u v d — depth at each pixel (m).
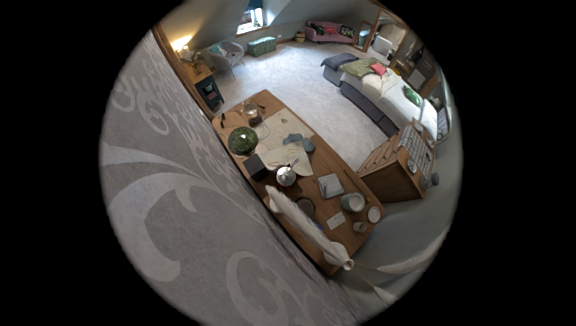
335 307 0.179
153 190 0.076
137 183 0.060
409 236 0.469
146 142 0.094
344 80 1.820
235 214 0.232
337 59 1.932
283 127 0.782
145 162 0.081
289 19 2.375
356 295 0.405
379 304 0.224
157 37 0.239
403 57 2.157
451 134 0.477
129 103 0.074
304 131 0.769
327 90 2.226
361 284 0.465
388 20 2.417
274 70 2.502
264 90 0.922
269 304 0.085
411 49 1.626
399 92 1.474
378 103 1.572
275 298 0.102
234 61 2.087
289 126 0.784
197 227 0.105
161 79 0.225
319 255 0.511
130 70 0.073
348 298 0.374
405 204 0.741
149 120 0.115
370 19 2.013
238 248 0.145
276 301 0.097
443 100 1.114
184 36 1.161
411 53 1.723
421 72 1.896
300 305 0.117
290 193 0.635
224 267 0.092
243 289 0.083
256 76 2.425
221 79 2.463
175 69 0.469
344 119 1.951
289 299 0.118
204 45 1.884
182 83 0.569
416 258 0.123
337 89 2.249
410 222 0.551
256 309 0.066
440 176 0.487
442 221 0.269
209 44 1.973
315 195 0.628
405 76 2.414
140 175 0.067
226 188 0.298
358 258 0.723
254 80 2.367
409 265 0.127
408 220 0.584
